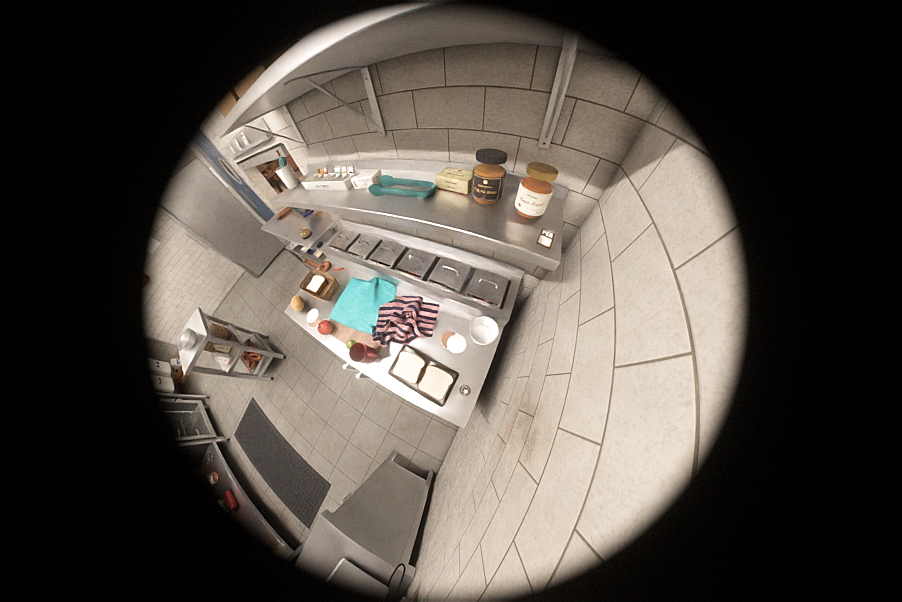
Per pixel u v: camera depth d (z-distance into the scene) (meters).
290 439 1.189
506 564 0.122
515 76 0.204
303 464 1.084
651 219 0.158
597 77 0.147
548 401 0.288
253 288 2.136
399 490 0.750
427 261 0.798
